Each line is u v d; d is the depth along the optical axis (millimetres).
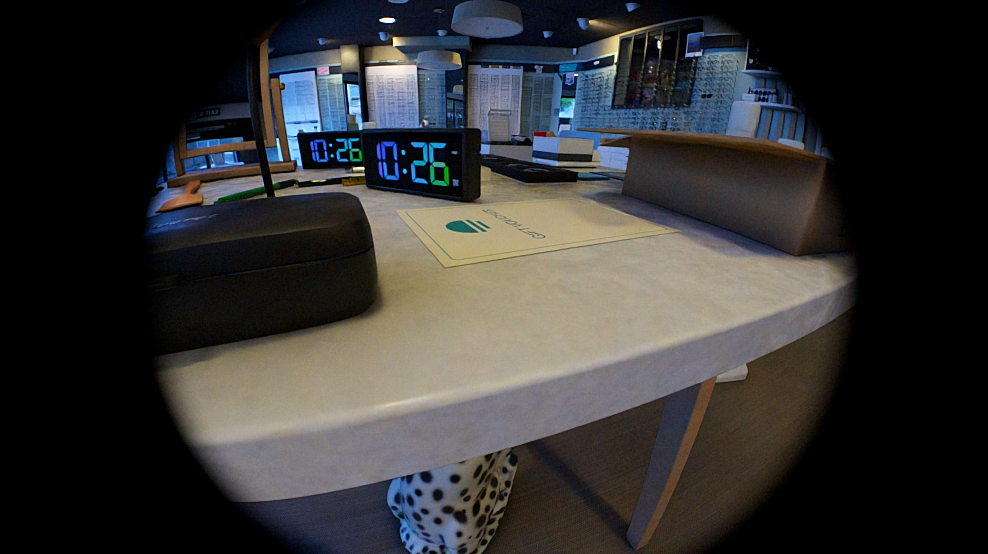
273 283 99
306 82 5375
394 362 101
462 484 489
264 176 231
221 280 91
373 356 104
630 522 649
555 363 104
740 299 149
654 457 522
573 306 139
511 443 111
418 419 89
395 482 579
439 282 156
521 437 111
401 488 523
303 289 105
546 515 670
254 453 75
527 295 146
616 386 117
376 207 300
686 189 314
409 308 132
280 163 572
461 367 100
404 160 347
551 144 704
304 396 86
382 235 221
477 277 163
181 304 87
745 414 933
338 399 86
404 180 359
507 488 648
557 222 267
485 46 5201
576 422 120
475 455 107
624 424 916
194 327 93
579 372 105
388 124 5788
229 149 518
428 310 131
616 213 308
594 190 436
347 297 115
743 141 173
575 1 3142
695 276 174
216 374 89
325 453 83
